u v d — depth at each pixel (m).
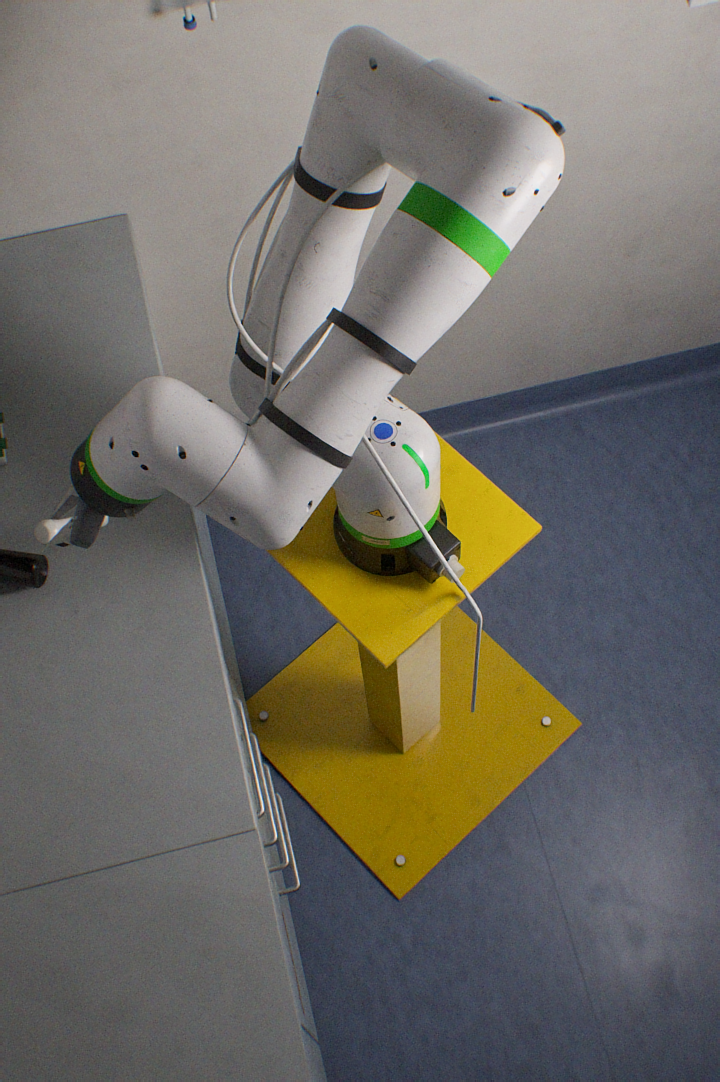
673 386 2.905
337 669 2.617
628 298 2.594
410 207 1.332
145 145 1.913
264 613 2.690
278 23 1.777
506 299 2.491
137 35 1.736
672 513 2.766
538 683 2.591
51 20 1.682
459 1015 2.330
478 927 2.397
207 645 1.697
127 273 1.971
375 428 1.560
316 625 2.675
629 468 2.817
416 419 1.585
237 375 1.634
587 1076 2.279
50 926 1.543
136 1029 1.489
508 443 2.854
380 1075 2.289
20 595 1.737
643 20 1.941
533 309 2.544
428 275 1.319
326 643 2.642
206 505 1.354
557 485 2.804
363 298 1.341
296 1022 1.487
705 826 2.468
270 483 1.347
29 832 1.594
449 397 2.757
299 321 1.553
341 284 1.544
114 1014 1.496
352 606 1.732
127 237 2.002
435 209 1.315
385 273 1.329
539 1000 2.337
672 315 2.691
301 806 2.507
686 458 2.824
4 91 1.763
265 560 2.744
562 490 2.798
